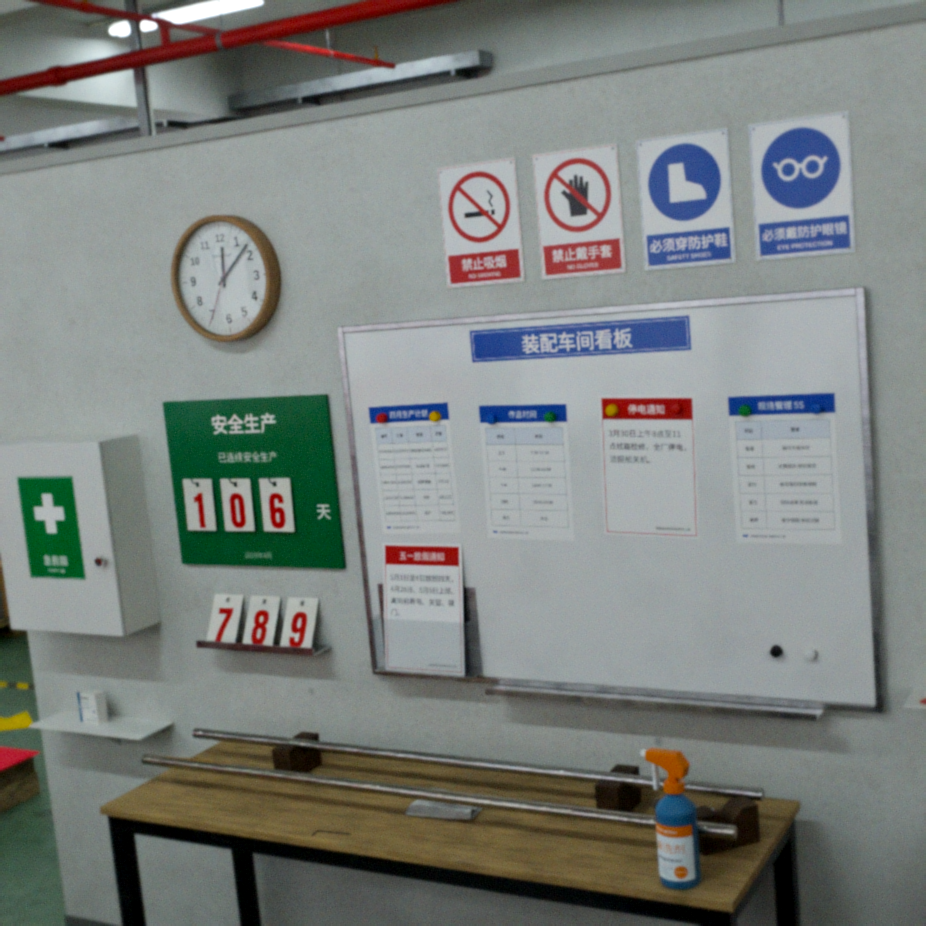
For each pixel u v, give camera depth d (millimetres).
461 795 2645
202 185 3182
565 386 2797
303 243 3071
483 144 2813
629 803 2672
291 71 9691
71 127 10490
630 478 2759
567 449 2817
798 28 2458
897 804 2620
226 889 3525
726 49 2527
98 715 3544
